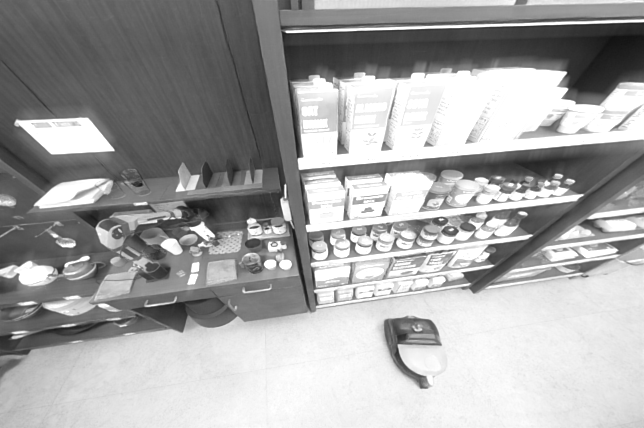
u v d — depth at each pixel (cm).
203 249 124.2
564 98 98.8
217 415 128.4
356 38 71.7
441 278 166.9
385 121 59.3
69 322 130.9
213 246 122.4
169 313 153.6
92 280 118.4
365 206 85.0
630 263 162.3
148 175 100.8
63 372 147.3
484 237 119.7
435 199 88.9
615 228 131.0
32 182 89.7
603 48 84.8
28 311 133.5
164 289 104.8
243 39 68.8
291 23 40.2
